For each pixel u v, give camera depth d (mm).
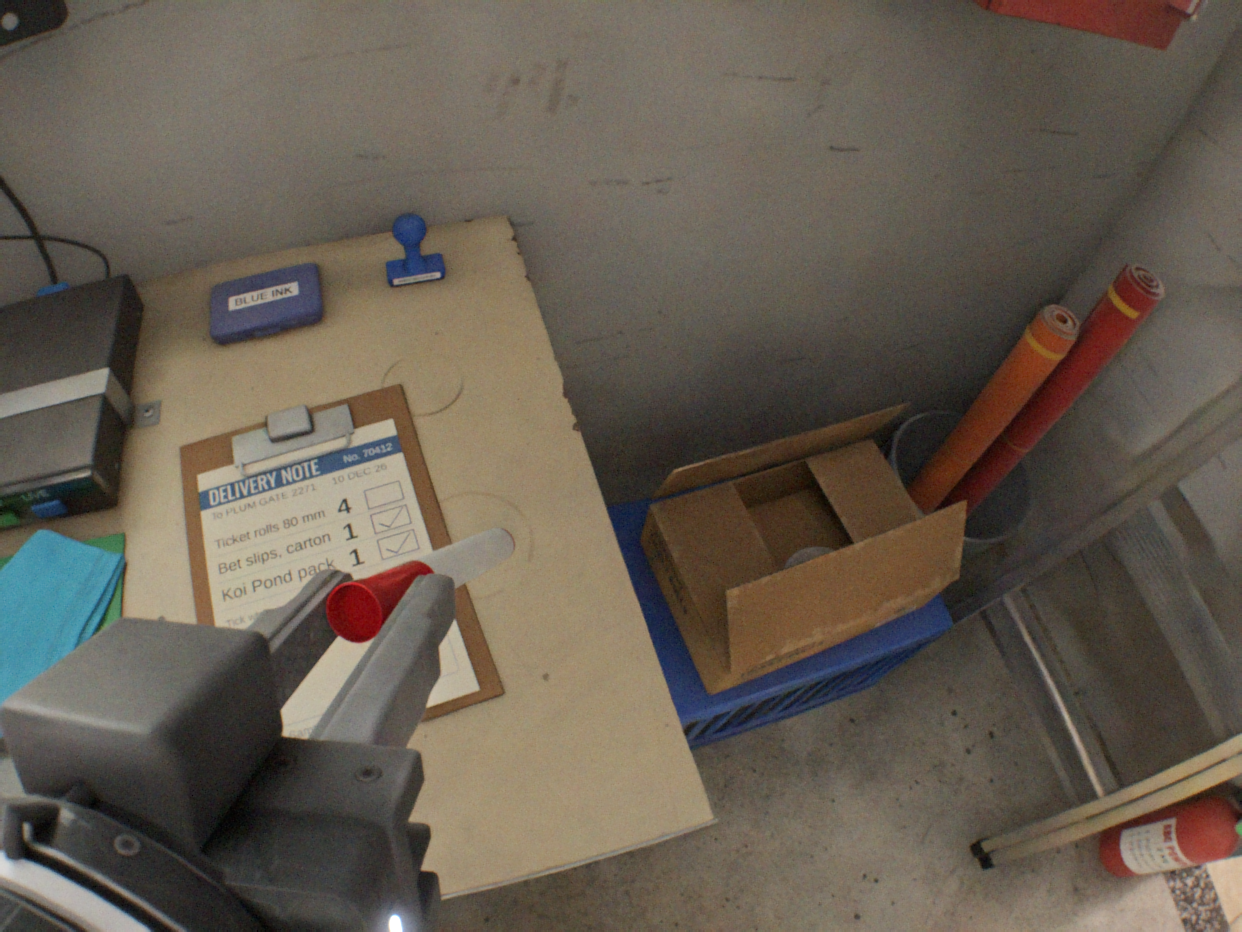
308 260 594
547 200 663
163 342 526
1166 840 868
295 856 84
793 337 975
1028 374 910
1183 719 964
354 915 78
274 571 425
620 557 463
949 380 1228
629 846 363
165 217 534
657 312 849
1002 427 1010
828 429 847
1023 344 900
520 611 435
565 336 836
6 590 373
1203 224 810
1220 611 885
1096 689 1162
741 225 767
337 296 571
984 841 967
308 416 485
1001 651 982
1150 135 806
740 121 647
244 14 424
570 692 409
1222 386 838
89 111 430
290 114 504
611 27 529
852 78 633
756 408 1104
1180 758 969
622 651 427
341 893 79
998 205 855
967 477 1178
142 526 434
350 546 441
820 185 747
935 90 669
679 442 1120
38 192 462
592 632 432
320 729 133
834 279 893
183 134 481
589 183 661
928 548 821
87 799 75
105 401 439
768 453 860
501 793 371
